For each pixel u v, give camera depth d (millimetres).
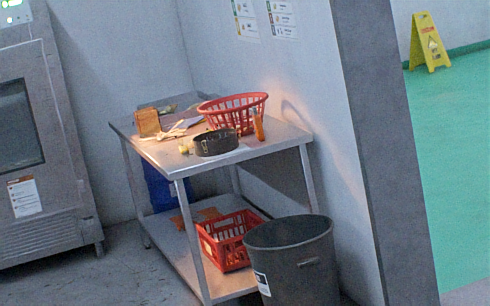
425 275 4063
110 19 6363
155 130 5103
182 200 4252
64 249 5827
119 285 5388
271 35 4632
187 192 6308
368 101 3835
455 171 6156
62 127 5638
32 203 5661
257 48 4919
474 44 10178
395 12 9830
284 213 5273
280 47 4553
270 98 4939
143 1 6410
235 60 5389
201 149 4319
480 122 7227
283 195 5196
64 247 5825
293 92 4551
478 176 5950
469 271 4546
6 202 5611
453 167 6251
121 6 6370
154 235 5509
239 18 5080
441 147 6780
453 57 10086
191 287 4624
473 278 4455
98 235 5879
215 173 6694
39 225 5753
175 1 6448
